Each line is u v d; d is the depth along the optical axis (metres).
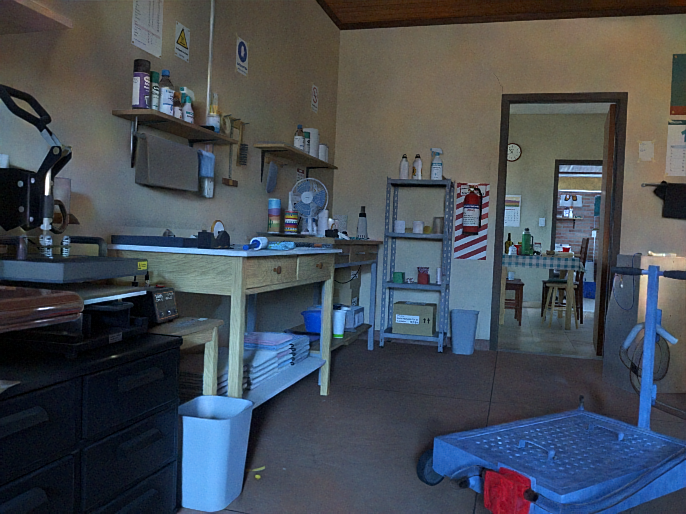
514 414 2.987
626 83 4.446
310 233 3.885
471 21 4.742
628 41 4.436
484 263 4.763
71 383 1.264
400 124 4.930
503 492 1.637
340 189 5.084
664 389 3.551
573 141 8.031
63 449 1.250
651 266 2.244
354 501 1.921
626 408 3.178
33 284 1.622
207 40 2.940
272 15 3.685
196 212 2.928
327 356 3.175
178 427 1.797
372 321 4.543
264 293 3.790
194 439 1.785
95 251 2.228
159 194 2.614
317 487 2.016
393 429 2.673
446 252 4.523
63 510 1.255
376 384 3.490
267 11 3.610
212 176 2.872
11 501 1.111
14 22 1.355
